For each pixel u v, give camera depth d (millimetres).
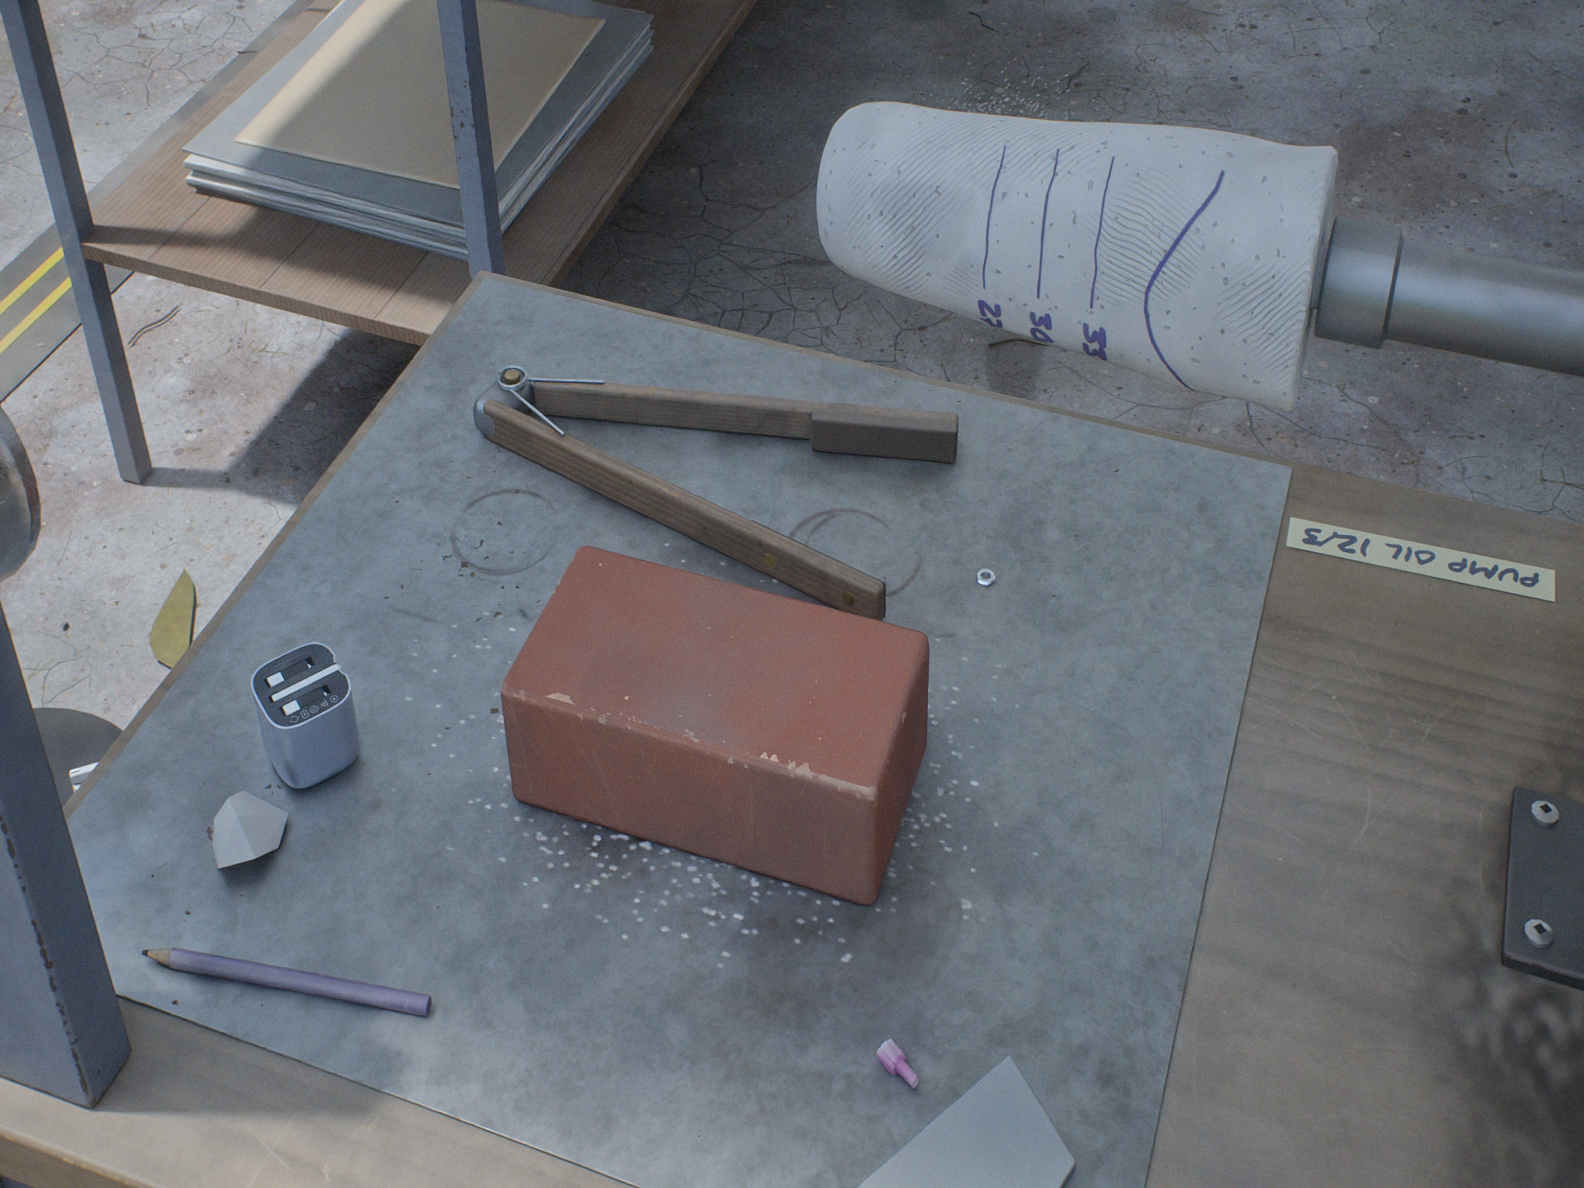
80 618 2244
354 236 2242
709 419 1180
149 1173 832
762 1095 849
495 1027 877
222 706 1026
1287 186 774
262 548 2327
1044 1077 853
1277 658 1038
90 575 2297
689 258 2761
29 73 2132
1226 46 3164
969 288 835
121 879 944
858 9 3290
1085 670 1032
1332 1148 829
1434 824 955
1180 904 919
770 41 3216
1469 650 1040
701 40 2569
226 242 2235
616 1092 851
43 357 2604
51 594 2274
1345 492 1135
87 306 2284
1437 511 1121
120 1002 895
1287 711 1010
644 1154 829
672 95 2467
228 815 944
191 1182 828
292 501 2389
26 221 2847
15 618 2246
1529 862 926
